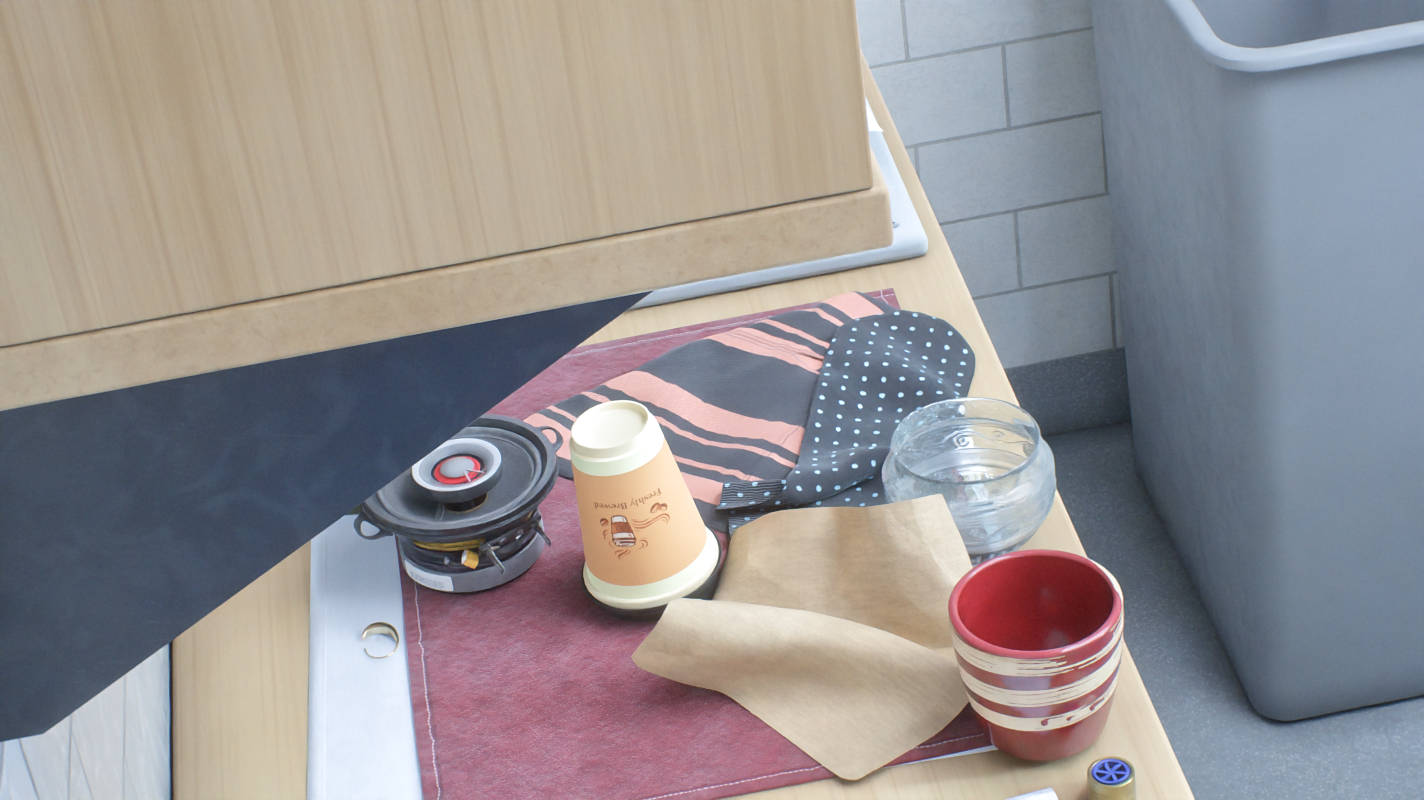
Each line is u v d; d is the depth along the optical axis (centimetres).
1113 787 149.1
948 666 157.0
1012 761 154.1
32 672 112.5
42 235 97.3
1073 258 319.8
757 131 99.4
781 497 172.5
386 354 107.2
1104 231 318.5
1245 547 277.3
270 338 100.8
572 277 101.3
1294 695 285.2
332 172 97.7
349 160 97.6
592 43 96.6
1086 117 310.5
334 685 165.9
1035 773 153.1
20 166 95.8
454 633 168.2
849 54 98.3
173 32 94.1
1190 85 257.9
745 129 99.2
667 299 194.4
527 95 97.3
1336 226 254.2
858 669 157.5
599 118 98.2
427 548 169.2
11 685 112.6
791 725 157.9
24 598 110.6
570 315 107.5
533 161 98.7
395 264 100.0
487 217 99.5
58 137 95.5
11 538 109.0
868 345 184.8
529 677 164.1
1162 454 307.2
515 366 108.4
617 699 161.6
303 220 98.5
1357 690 286.2
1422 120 249.3
